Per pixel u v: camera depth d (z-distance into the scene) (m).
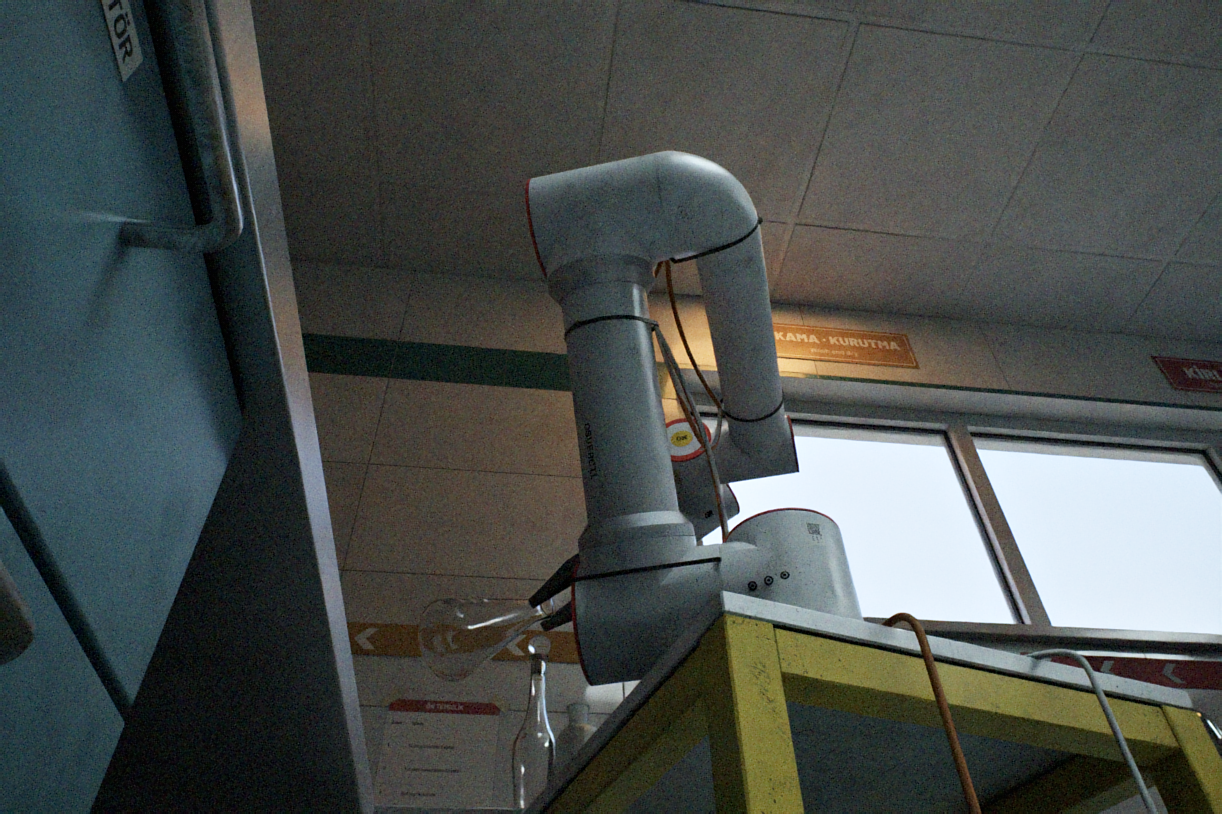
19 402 0.250
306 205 2.481
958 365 2.671
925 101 2.315
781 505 2.340
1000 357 2.729
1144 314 2.857
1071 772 0.683
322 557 0.567
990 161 2.446
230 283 0.399
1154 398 2.684
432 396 2.277
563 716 1.703
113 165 0.293
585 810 0.651
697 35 2.175
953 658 0.576
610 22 2.150
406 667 1.732
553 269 0.910
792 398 2.589
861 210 2.547
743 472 1.162
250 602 0.581
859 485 2.431
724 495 1.239
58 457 0.273
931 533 2.340
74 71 0.264
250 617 0.594
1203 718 1.576
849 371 2.580
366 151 2.369
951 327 2.809
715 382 2.534
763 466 1.156
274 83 2.229
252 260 0.390
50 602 0.276
